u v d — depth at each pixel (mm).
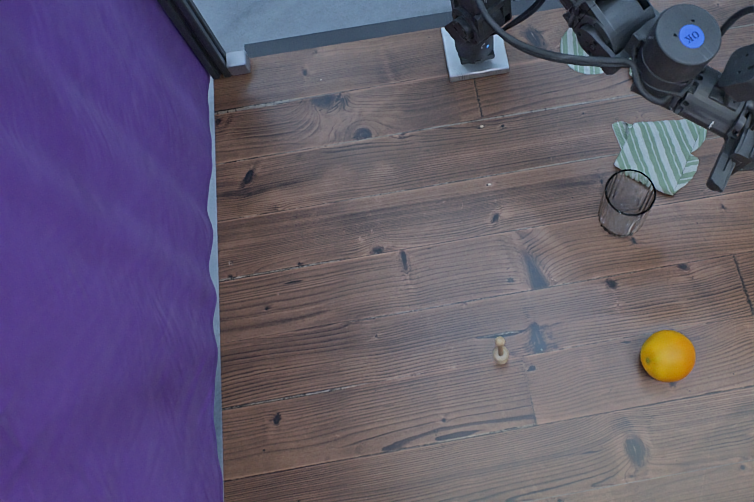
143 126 881
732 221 1029
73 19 742
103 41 801
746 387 938
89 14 781
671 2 1182
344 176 1081
